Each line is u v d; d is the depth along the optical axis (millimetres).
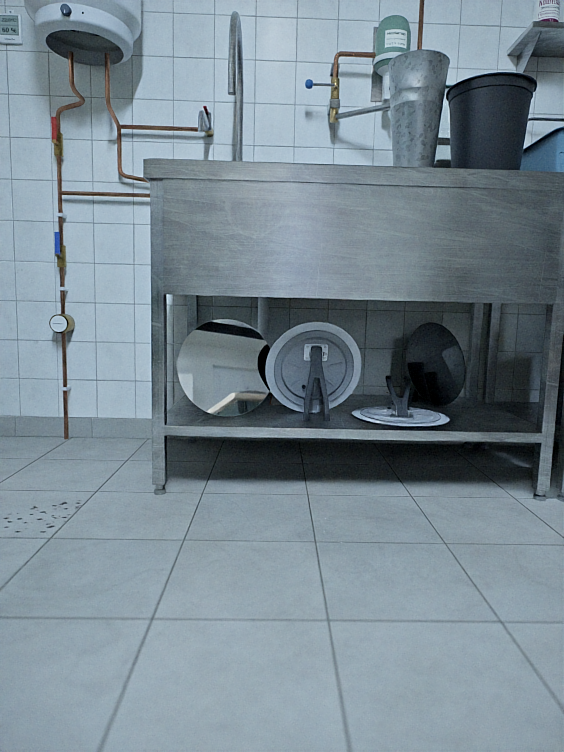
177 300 1995
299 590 977
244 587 983
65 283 1977
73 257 1966
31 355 2006
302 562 1085
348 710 688
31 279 1972
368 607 927
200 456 1831
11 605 905
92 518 1280
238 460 1795
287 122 1927
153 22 1873
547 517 1360
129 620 871
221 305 2002
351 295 1376
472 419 1609
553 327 1416
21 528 1213
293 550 1138
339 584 1002
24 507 1337
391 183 1338
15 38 1855
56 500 1390
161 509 1347
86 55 1839
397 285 1376
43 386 2022
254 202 1341
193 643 816
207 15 1875
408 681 744
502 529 1277
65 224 1950
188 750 619
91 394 2030
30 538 1165
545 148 1644
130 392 2033
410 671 765
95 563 1059
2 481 1528
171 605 918
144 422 2045
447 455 1925
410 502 1442
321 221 1351
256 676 746
